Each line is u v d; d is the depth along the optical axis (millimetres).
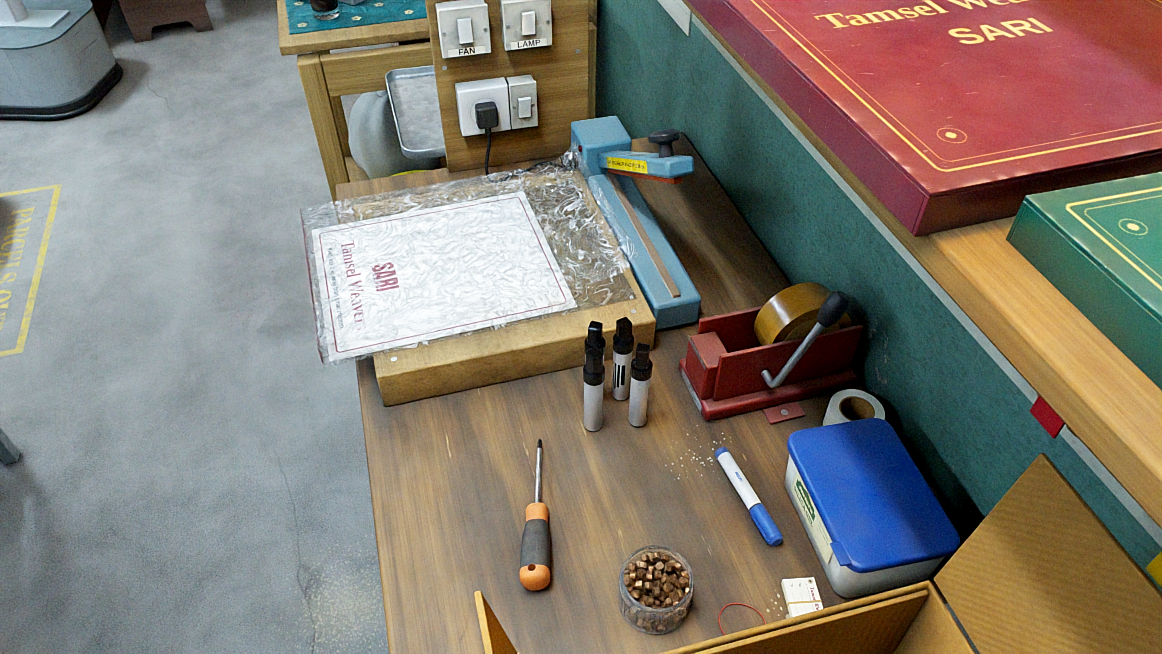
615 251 1202
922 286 936
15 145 3053
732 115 1342
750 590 882
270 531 1881
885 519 849
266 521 1900
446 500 962
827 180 1092
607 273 1094
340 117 2572
